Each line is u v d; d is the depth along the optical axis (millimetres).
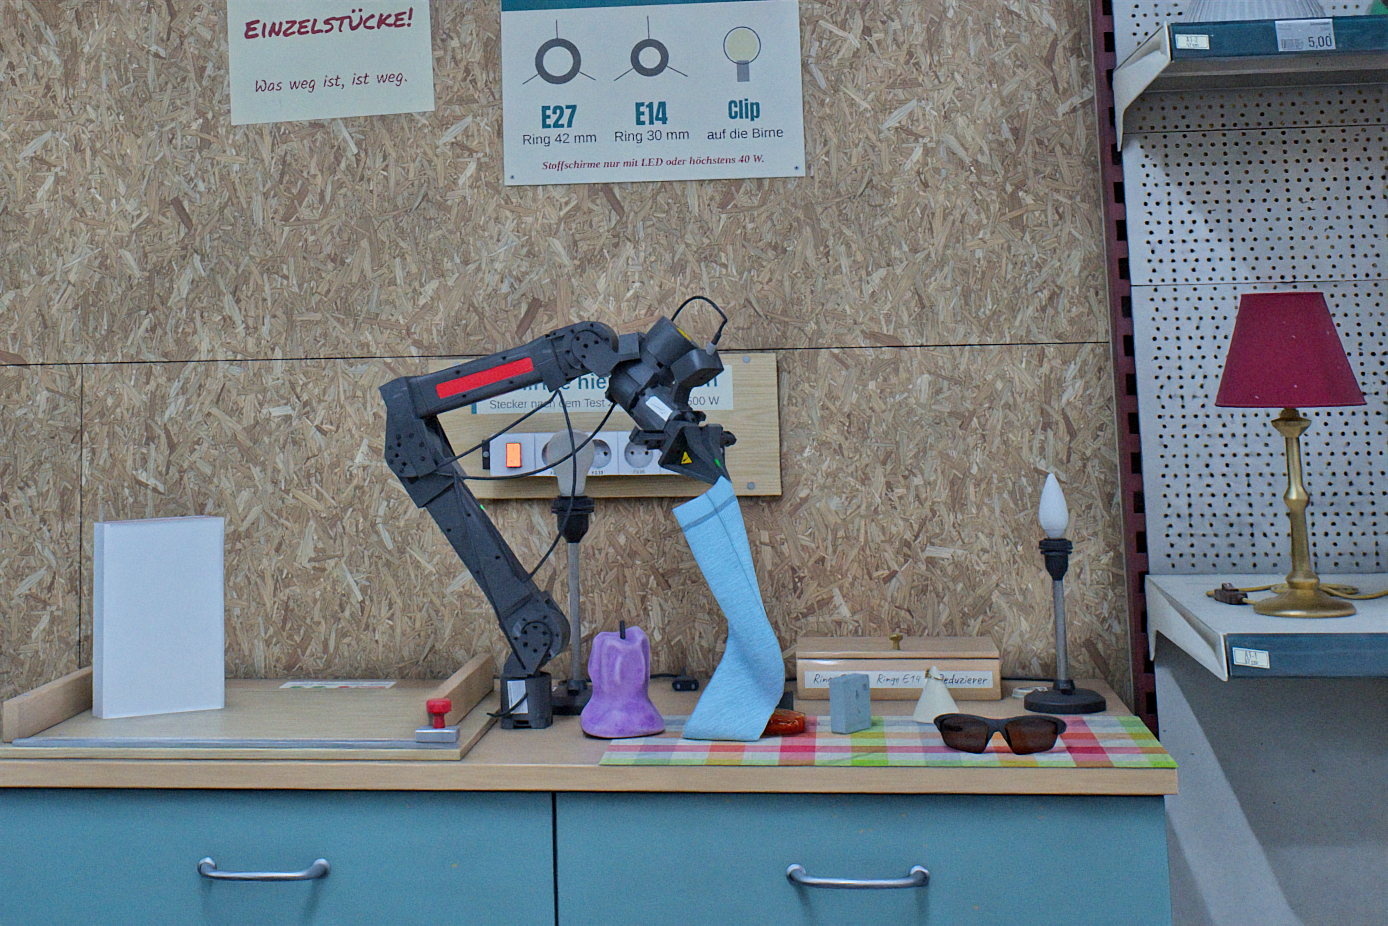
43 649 3167
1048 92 3081
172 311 3213
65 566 3180
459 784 2423
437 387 2728
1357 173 2919
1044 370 3026
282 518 3146
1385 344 2882
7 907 2494
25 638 3173
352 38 3235
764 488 3038
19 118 3291
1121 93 2909
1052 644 2971
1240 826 2821
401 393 2717
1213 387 2905
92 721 2688
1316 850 2804
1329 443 2959
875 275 3077
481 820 2433
